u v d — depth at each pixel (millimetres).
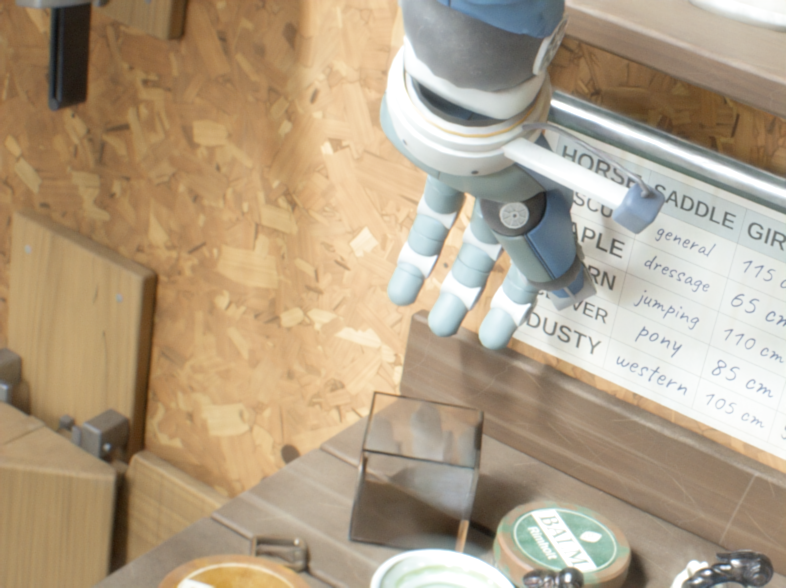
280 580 911
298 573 967
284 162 1207
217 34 1199
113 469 1310
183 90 1231
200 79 1220
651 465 1117
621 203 766
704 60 808
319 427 1274
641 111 1060
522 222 880
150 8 1192
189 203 1264
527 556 1002
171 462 1367
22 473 1276
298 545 983
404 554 975
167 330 1319
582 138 1078
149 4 1192
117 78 1260
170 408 1347
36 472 1279
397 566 967
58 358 1361
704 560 1096
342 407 1256
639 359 1112
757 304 1059
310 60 1167
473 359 1157
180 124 1243
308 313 1242
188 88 1228
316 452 1099
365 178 1177
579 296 1002
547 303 1132
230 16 1188
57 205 1336
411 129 795
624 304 1104
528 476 1140
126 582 913
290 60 1175
